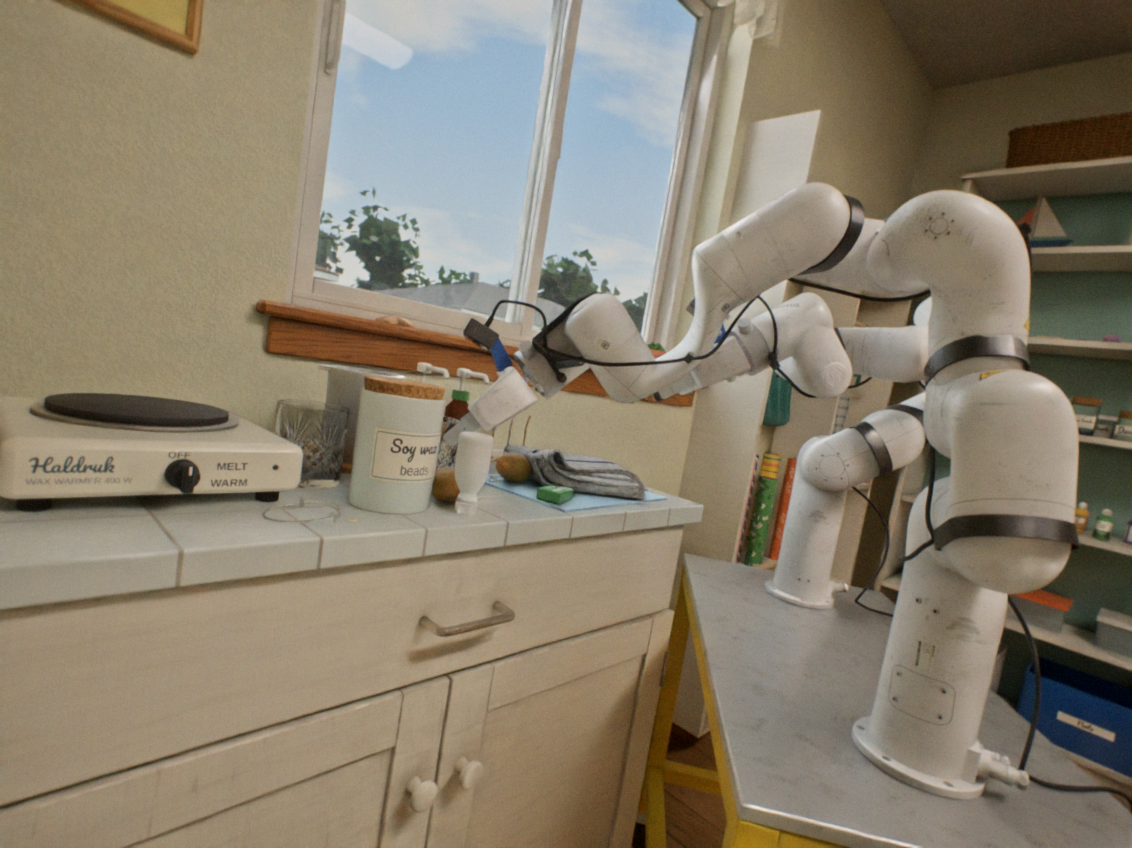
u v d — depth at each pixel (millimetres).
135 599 455
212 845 538
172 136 772
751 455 1603
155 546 459
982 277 580
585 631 850
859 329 958
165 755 491
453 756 713
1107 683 2068
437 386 681
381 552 582
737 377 1641
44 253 708
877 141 2265
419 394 640
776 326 849
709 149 1677
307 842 605
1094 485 2129
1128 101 2132
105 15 706
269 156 852
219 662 506
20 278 698
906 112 2404
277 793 572
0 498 508
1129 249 1897
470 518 679
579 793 923
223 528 521
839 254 662
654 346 1544
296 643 551
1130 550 1865
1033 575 527
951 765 617
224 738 522
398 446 636
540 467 887
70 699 438
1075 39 2112
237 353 869
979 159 2428
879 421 1014
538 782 847
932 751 618
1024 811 604
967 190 2199
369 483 641
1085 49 2156
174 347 814
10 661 411
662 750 1345
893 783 613
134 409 600
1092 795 653
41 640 420
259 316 881
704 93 1652
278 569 514
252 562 498
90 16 699
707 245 682
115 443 510
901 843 529
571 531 771
